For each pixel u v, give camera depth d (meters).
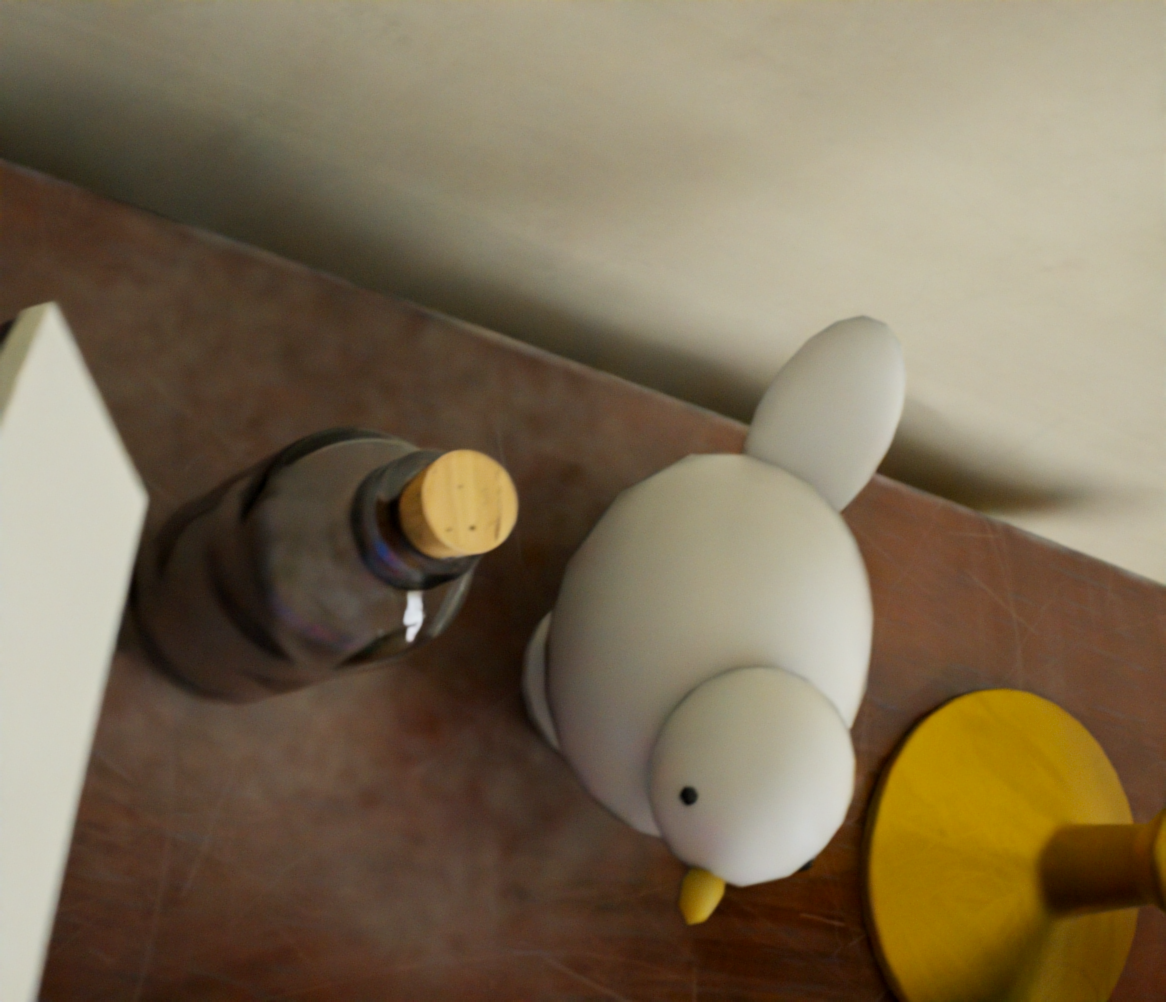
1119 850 0.396
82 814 0.338
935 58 0.314
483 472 0.273
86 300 0.358
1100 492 0.497
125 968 0.336
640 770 0.335
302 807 0.358
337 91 0.359
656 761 0.322
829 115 0.338
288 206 0.412
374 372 0.385
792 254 0.395
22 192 0.355
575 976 0.379
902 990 0.413
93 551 0.120
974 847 0.417
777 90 0.333
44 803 0.103
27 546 0.110
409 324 0.391
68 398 0.122
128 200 0.420
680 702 0.328
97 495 0.123
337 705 0.366
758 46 0.321
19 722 0.103
